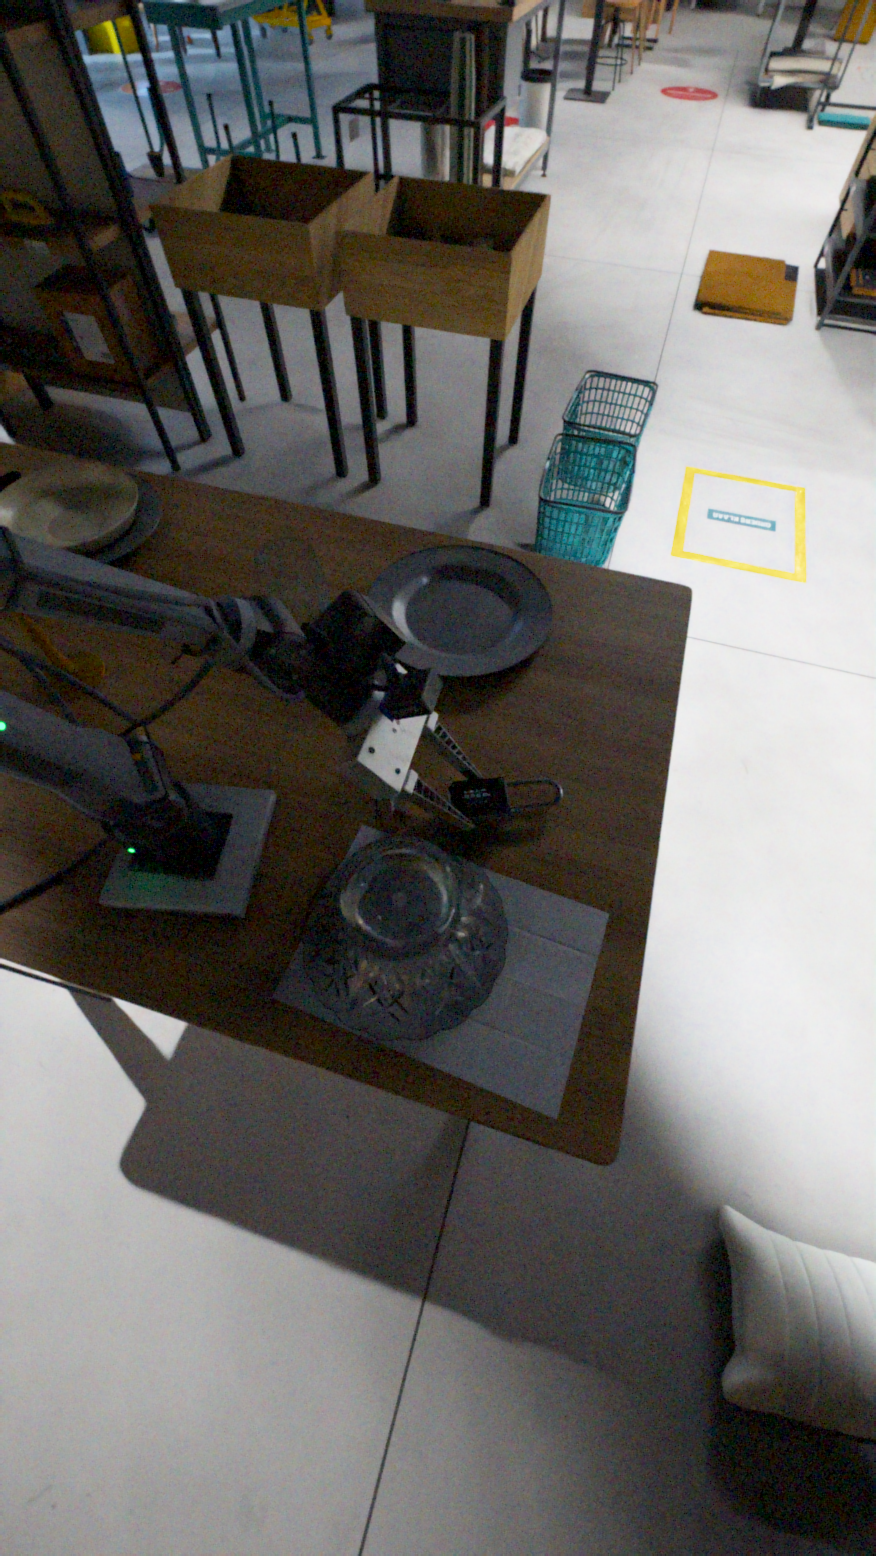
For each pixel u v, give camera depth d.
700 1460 0.936
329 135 4.568
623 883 0.632
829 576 2.029
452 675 0.750
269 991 0.568
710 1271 1.057
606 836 0.661
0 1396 0.959
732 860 1.473
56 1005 1.268
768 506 2.228
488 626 0.818
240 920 0.604
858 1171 1.140
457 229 1.908
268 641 0.442
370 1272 1.048
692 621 1.904
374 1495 0.910
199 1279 1.039
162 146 3.453
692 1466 0.932
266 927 0.601
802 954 1.355
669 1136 1.164
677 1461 0.935
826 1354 0.923
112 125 4.597
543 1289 1.040
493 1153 1.144
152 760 0.517
